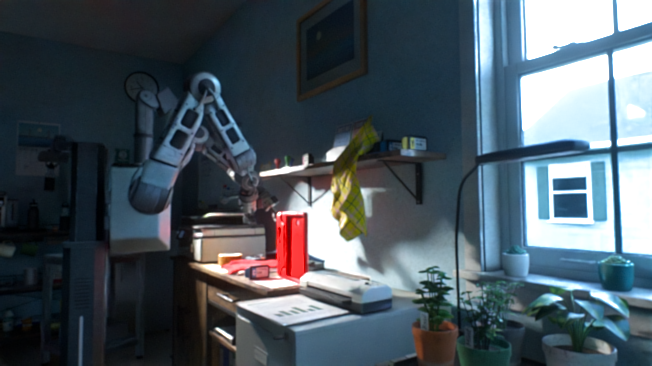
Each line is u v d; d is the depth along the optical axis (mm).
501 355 858
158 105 1483
